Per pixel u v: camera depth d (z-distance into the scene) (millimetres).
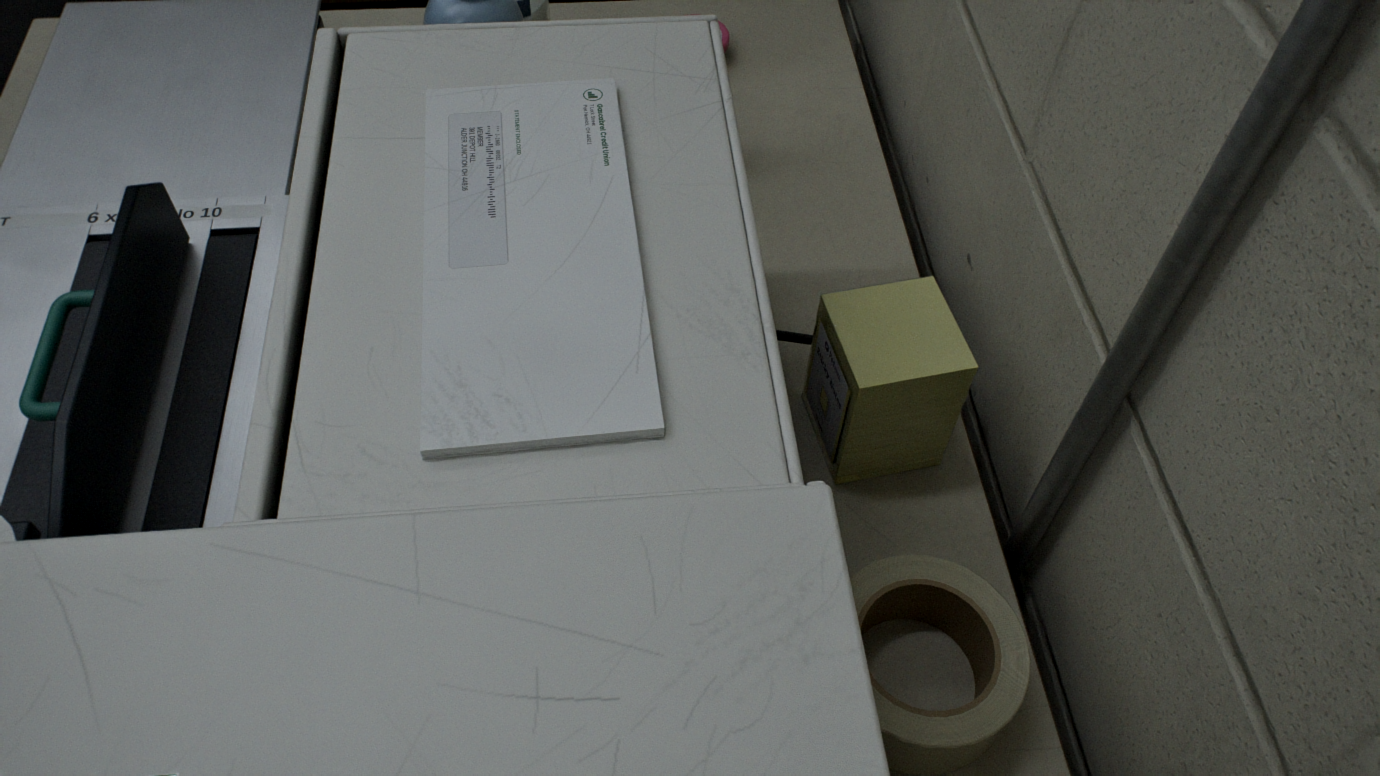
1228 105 485
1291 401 454
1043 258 693
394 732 350
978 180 800
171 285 682
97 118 866
